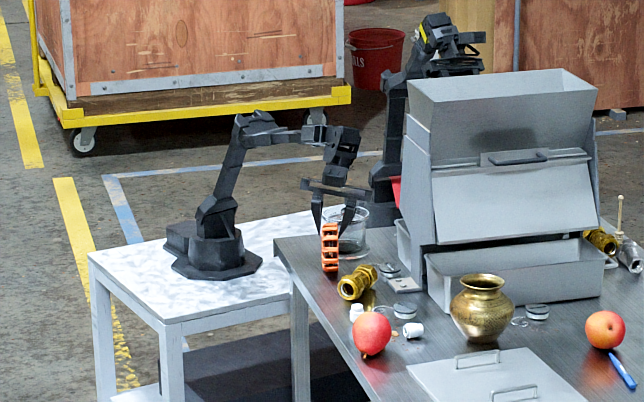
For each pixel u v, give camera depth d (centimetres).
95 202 596.3
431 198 290.7
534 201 296.9
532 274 293.1
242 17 648.1
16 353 460.6
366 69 753.7
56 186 616.1
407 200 305.6
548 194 297.8
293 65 661.4
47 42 698.7
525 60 684.1
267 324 479.2
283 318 483.6
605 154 648.4
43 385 439.0
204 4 641.6
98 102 642.4
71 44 630.9
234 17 647.1
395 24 905.8
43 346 465.3
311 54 662.2
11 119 714.6
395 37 768.6
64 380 442.0
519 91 306.0
